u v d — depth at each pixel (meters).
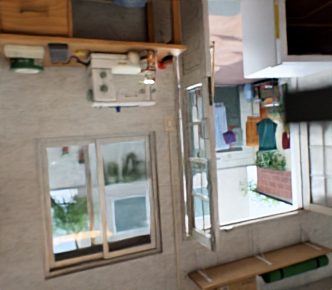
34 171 1.806
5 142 1.744
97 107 1.949
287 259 2.343
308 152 2.586
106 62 1.582
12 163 1.759
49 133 1.836
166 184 2.144
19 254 1.778
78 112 1.902
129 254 2.085
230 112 8.467
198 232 2.054
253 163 8.778
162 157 2.130
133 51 1.553
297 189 2.754
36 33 1.358
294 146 2.809
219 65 5.693
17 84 1.765
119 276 2.016
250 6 1.930
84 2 1.910
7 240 1.752
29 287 1.801
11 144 1.756
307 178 2.601
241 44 4.306
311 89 0.150
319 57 1.689
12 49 1.359
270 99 7.615
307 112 0.153
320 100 0.147
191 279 2.158
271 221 2.521
